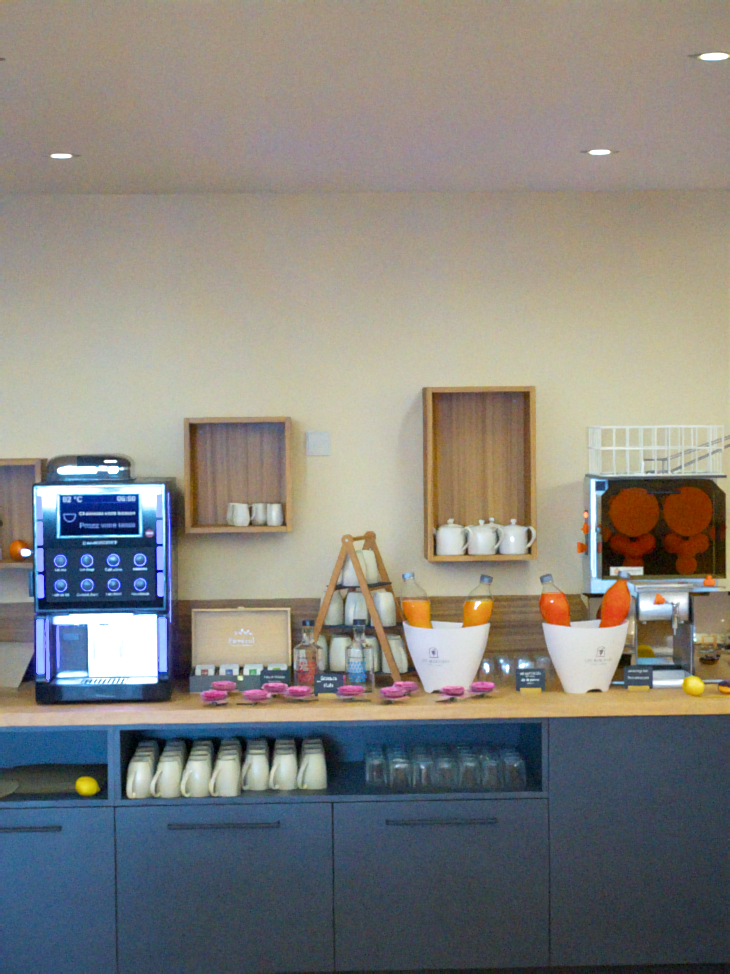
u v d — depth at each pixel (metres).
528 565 7.019
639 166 6.308
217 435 6.948
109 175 6.388
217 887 6.279
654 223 6.997
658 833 6.329
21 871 6.253
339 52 4.256
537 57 4.343
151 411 6.950
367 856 6.295
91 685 6.359
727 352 7.022
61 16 3.839
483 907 6.314
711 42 4.188
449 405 6.977
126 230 6.926
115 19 3.874
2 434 6.932
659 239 7.000
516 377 6.996
